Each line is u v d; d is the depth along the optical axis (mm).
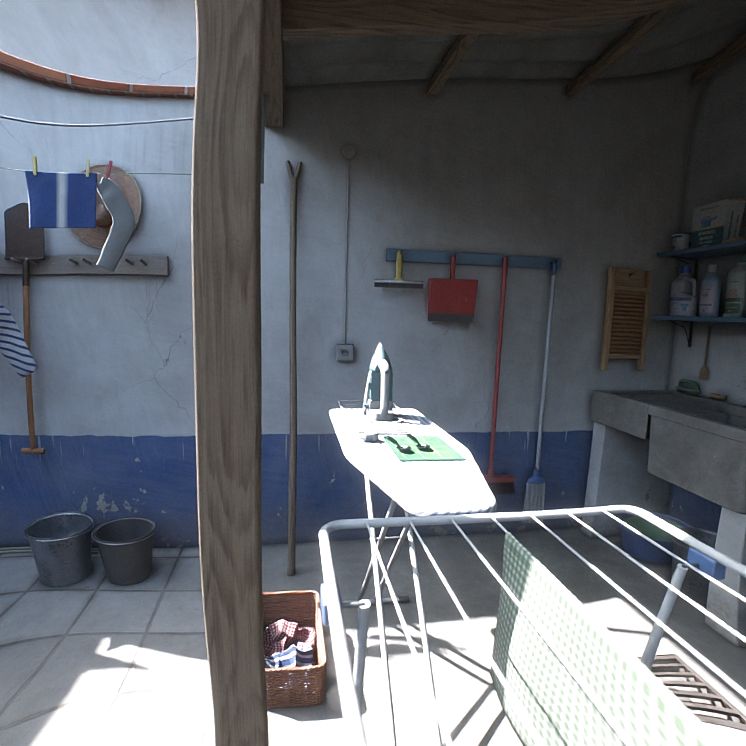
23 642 1580
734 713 1440
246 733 760
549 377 2526
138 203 2038
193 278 639
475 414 2489
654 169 2448
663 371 2645
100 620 1700
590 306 2503
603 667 432
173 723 1269
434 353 2400
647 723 382
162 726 1260
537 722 537
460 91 2219
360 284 2284
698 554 608
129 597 1873
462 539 2529
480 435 2512
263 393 2288
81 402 2155
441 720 332
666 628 438
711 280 2182
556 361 2519
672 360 2635
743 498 1612
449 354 2414
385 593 2009
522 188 2343
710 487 1737
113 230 1745
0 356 2058
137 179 2048
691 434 1839
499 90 2247
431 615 1860
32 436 2038
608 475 2517
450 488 983
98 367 2145
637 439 2514
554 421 2572
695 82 2399
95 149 1994
